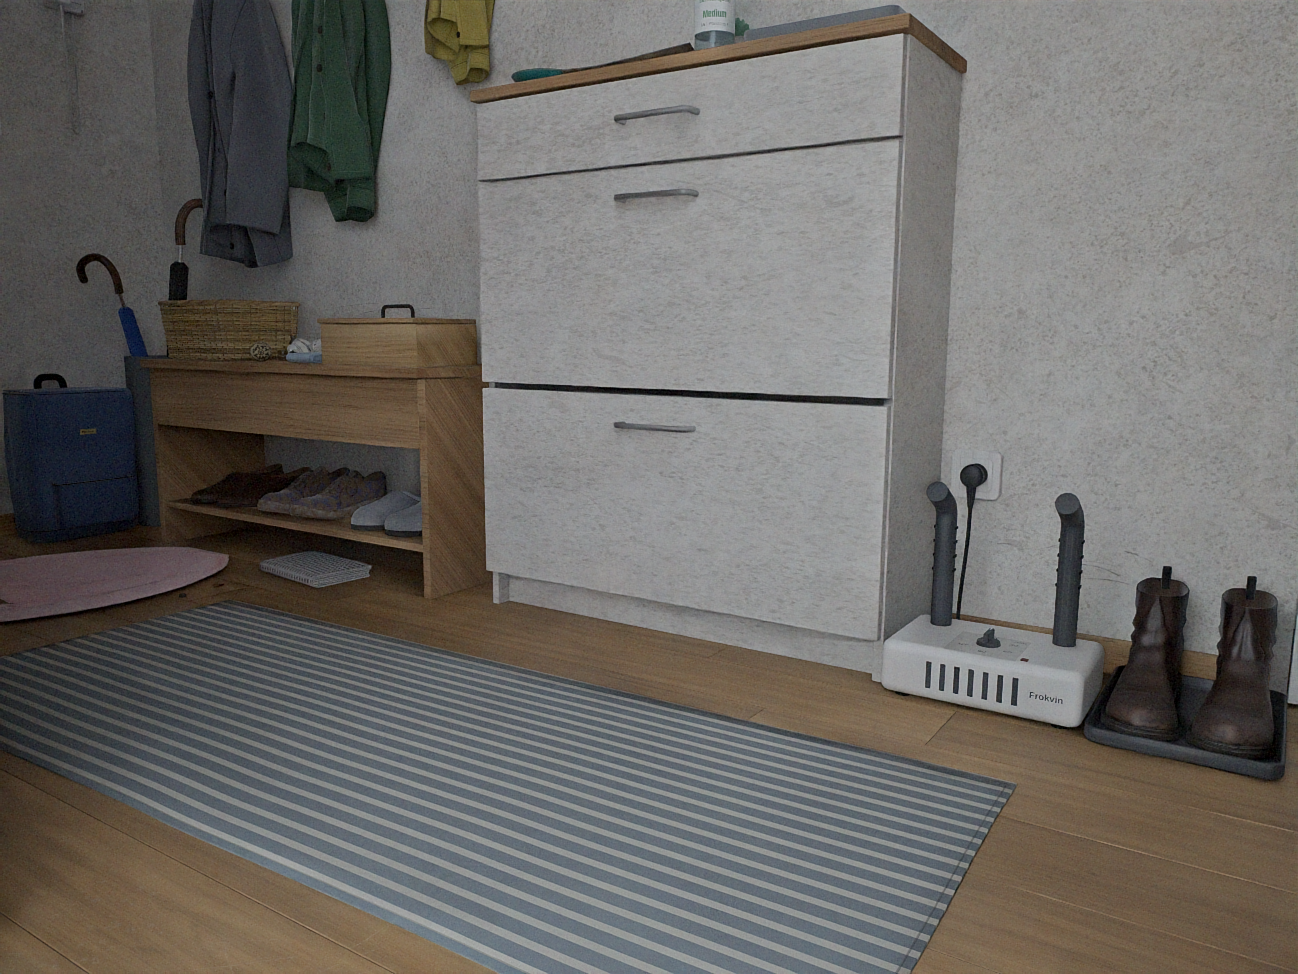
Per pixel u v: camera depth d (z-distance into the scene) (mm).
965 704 1381
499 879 940
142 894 918
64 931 861
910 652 1412
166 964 817
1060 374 1533
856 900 909
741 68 1473
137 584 1986
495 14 2054
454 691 1436
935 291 1543
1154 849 1012
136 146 2722
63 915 884
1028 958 832
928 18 1575
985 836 1035
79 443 2458
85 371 2662
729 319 1538
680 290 1580
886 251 1387
